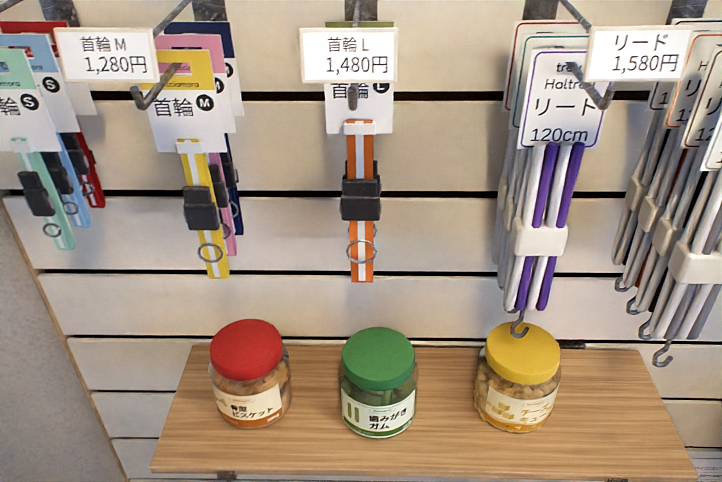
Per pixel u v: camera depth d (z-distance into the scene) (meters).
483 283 0.628
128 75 0.294
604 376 0.645
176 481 0.876
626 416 0.603
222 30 0.432
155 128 0.412
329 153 0.539
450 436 0.586
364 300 0.647
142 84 0.392
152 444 0.818
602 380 0.641
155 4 0.464
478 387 0.593
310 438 0.586
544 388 0.581
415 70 0.490
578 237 0.589
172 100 0.398
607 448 0.574
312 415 0.608
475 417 0.604
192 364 0.665
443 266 0.616
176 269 0.627
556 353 0.557
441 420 0.601
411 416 0.582
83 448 0.865
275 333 0.582
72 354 0.712
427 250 0.603
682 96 0.421
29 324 0.713
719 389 0.720
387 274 0.645
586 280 0.623
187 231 0.596
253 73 0.495
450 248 0.601
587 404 0.615
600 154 0.533
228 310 0.661
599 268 0.612
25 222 0.595
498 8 0.459
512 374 0.543
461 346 0.687
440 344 0.686
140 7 0.466
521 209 0.447
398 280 0.629
